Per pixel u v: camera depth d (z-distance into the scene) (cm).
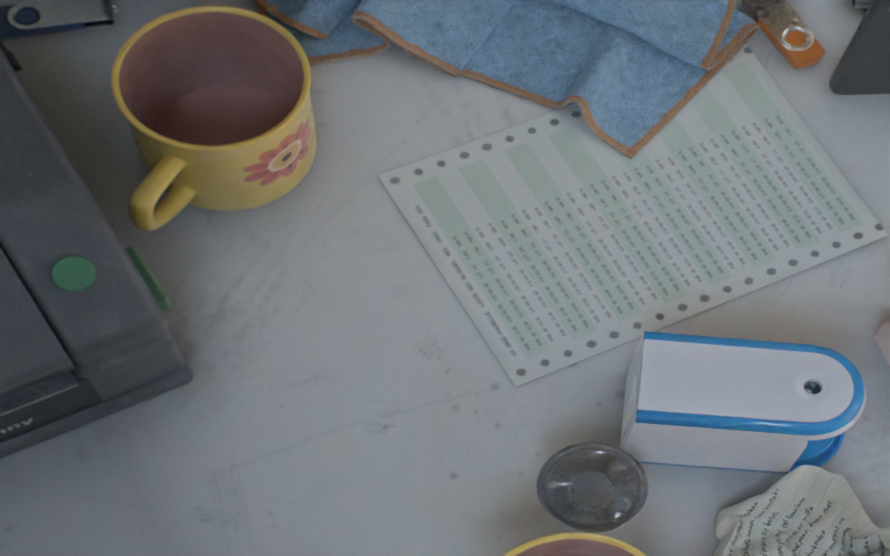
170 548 94.7
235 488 96.2
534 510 97.6
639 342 94.7
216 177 96.3
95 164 101.9
